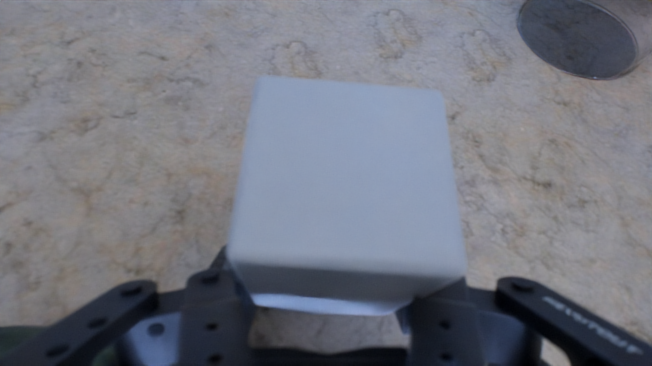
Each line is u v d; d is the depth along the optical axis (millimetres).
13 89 192
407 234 67
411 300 87
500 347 88
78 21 218
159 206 167
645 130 207
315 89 81
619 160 196
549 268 165
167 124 188
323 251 64
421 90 83
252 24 226
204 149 183
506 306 86
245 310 106
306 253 64
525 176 187
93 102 192
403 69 217
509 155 193
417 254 65
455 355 58
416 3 246
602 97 216
